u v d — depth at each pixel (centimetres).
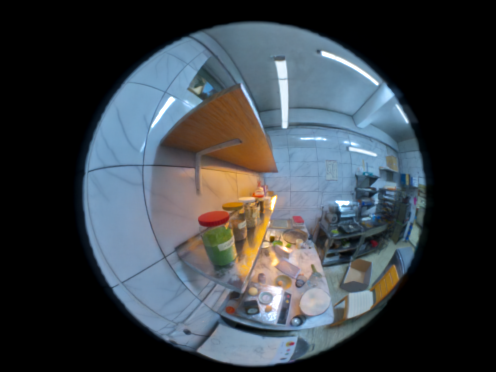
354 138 104.7
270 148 38.6
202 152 31.6
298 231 131.7
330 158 137.3
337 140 123.7
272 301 31.8
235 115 14.5
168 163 21.2
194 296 19.8
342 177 133.9
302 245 97.4
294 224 144.5
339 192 140.2
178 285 16.2
